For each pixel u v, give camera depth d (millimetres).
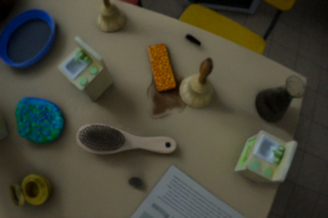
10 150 553
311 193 1258
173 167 551
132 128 575
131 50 624
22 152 553
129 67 612
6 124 570
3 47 613
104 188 540
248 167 465
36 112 559
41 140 539
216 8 1522
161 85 586
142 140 544
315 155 1315
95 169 550
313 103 1397
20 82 599
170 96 595
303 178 1281
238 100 597
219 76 611
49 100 588
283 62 1460
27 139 541
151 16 652
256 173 466
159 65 599
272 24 903
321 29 1547
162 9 1531
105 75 540
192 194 537
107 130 532
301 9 1584
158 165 556
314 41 1515
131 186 543
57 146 560
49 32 633
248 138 574
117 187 541
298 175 1285
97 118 579
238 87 605
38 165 547
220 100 596
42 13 632
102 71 516
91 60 509
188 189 540
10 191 516
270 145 484
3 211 513
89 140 518
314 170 1292
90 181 543
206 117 585
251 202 537
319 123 1365
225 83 607
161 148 542
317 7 1602
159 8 1533
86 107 585
